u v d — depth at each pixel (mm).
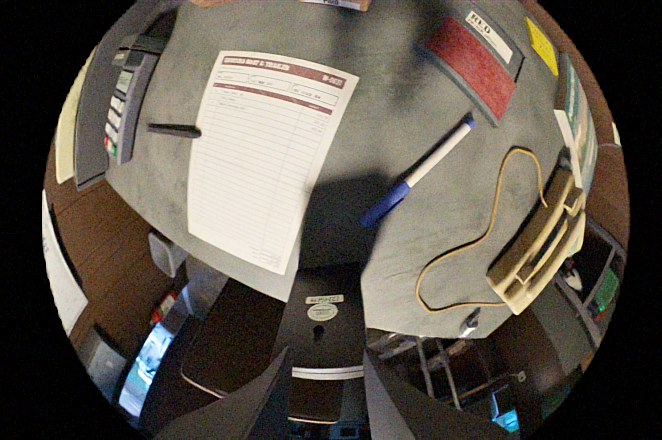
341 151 144
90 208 219
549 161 119
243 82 117
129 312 491
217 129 135
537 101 90
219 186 159
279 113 130
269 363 336
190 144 140
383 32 95
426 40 87
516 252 156
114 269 399
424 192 155
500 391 633
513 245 165
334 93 123
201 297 1445
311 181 155
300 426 1278
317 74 116
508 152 126
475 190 150
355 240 178
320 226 173
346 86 120
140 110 112
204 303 1489
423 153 140
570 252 125
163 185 160
